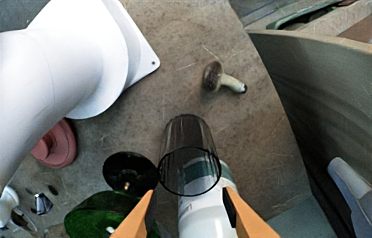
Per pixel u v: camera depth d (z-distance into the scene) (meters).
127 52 0.191
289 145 0.323
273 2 0.823
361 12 0.246
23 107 0.076
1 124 0.058
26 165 0.333
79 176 0.339
